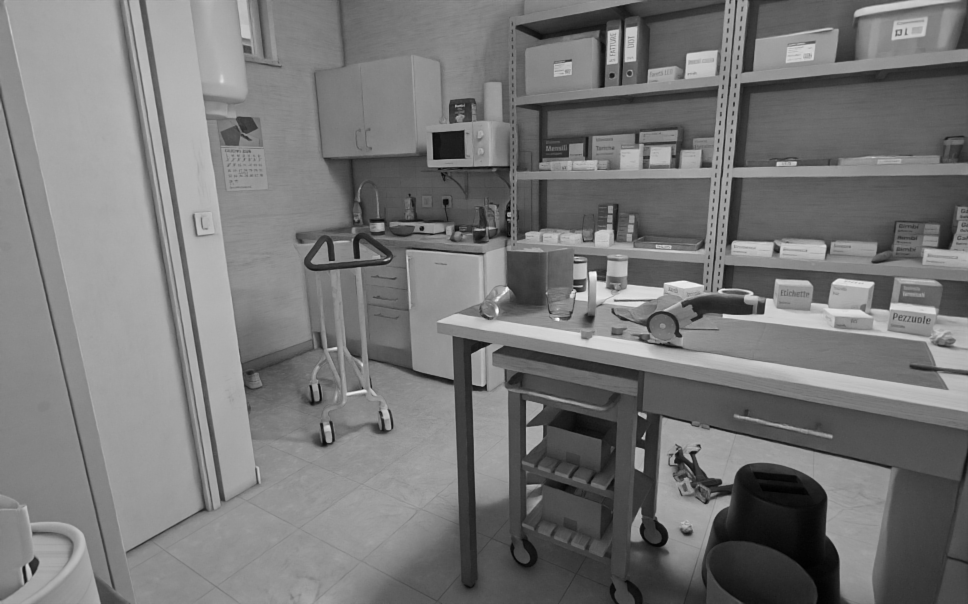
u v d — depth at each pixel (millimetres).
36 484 522
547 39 2793
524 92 3200
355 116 3585
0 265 481
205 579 1725
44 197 504
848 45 2324
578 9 2535
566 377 1427
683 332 1306
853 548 1798
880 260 2151
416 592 1652
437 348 3232
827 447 1013
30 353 507
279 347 3715
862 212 2424
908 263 2130
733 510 1577
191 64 1832
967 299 2289
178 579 1728
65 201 1588
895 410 920
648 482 1726
